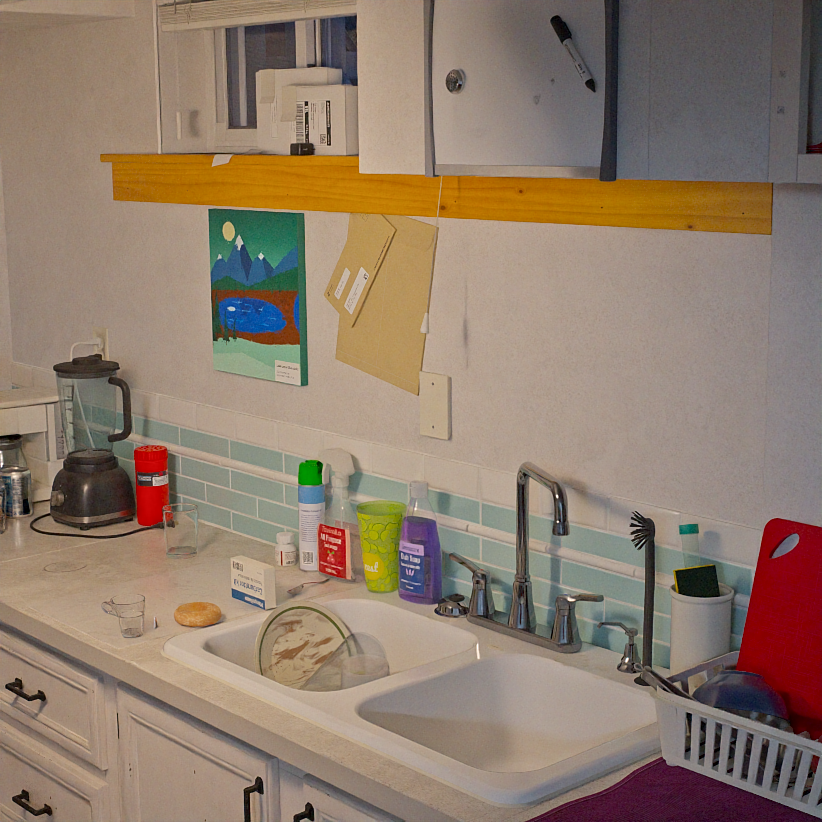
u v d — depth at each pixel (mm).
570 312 2595
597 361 2563
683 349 2423
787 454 2240
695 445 2430
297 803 2350
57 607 2895
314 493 3090
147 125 3506
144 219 3567
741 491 2374
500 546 2786
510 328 2708
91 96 3674
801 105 1831
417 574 2822
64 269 3881
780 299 2215
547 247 2615
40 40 3823
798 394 2213
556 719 2525
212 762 2498
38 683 2940
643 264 2462
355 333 3028
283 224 3133
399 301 2916
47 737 2931
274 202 3148
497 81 2187
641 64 1998
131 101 3543
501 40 2170
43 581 3074
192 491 3545
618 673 2470
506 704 2567
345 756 2200
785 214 2190
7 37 3948
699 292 2385
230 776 2462
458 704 2508
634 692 2398
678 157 1973
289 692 2400
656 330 2459
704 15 1914
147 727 2638
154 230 3541
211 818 2523
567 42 2058
